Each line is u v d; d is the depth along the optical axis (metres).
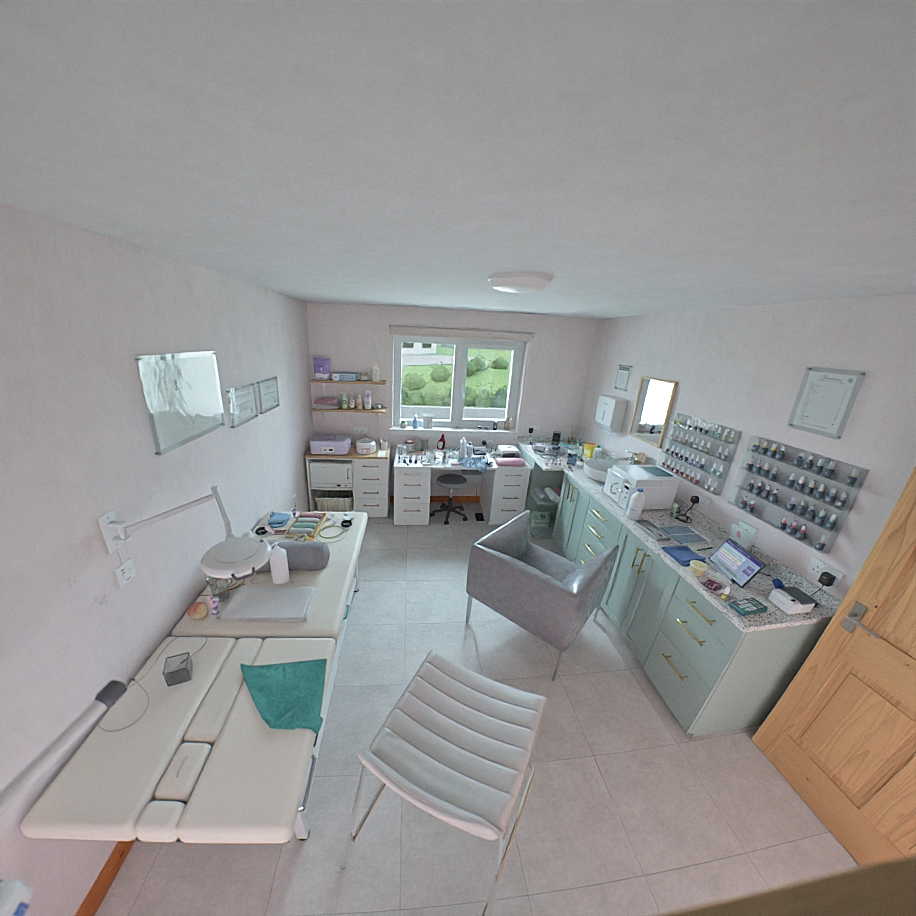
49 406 0.919
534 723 1.041
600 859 1.137
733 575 1.615
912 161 0.428
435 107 0.440
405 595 2.573
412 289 2.200
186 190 0.726
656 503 2.335
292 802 0.866
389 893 1.036
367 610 2.404
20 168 0.587
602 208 0.749
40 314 0.877
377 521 3.621
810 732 1.306
